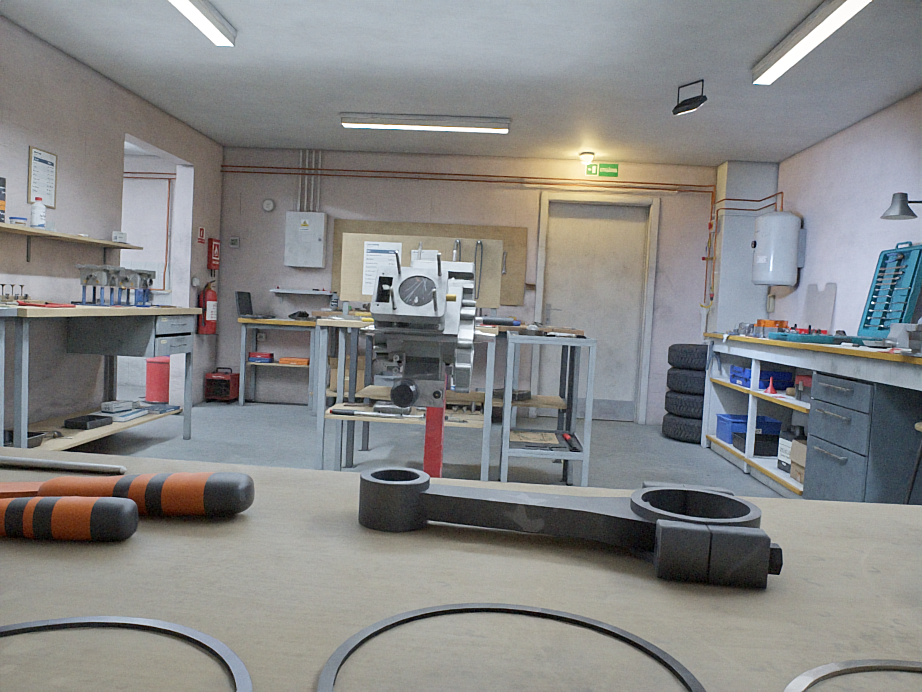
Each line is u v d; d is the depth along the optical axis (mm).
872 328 4025
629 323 6463
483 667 184
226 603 214
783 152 5564
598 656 193
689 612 225
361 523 298
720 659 194
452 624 209
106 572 232
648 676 183
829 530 322
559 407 4052
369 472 308
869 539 310
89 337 4124
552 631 207
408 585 237
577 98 4487
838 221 4823
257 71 4256
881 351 2876
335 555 261
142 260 7089
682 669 185
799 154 5524
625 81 4102
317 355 5881
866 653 200
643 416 6378
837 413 3288
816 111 4432
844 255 4715
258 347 6557
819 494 3420
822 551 291
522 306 6403
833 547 297
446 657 189
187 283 5923
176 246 5913
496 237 6368
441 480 383
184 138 5662
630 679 181
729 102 4373
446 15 3298
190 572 237
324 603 219
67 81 4070
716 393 5317
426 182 6395
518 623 212
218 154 6369
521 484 383
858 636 211
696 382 5472
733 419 5228
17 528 253
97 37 3761
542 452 3391
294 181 6461
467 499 291
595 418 6524
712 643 204
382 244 3879
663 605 230
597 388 6509
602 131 5270
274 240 6499
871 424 3014
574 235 6452
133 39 3778
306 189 6424
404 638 198
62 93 4031
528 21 3318
